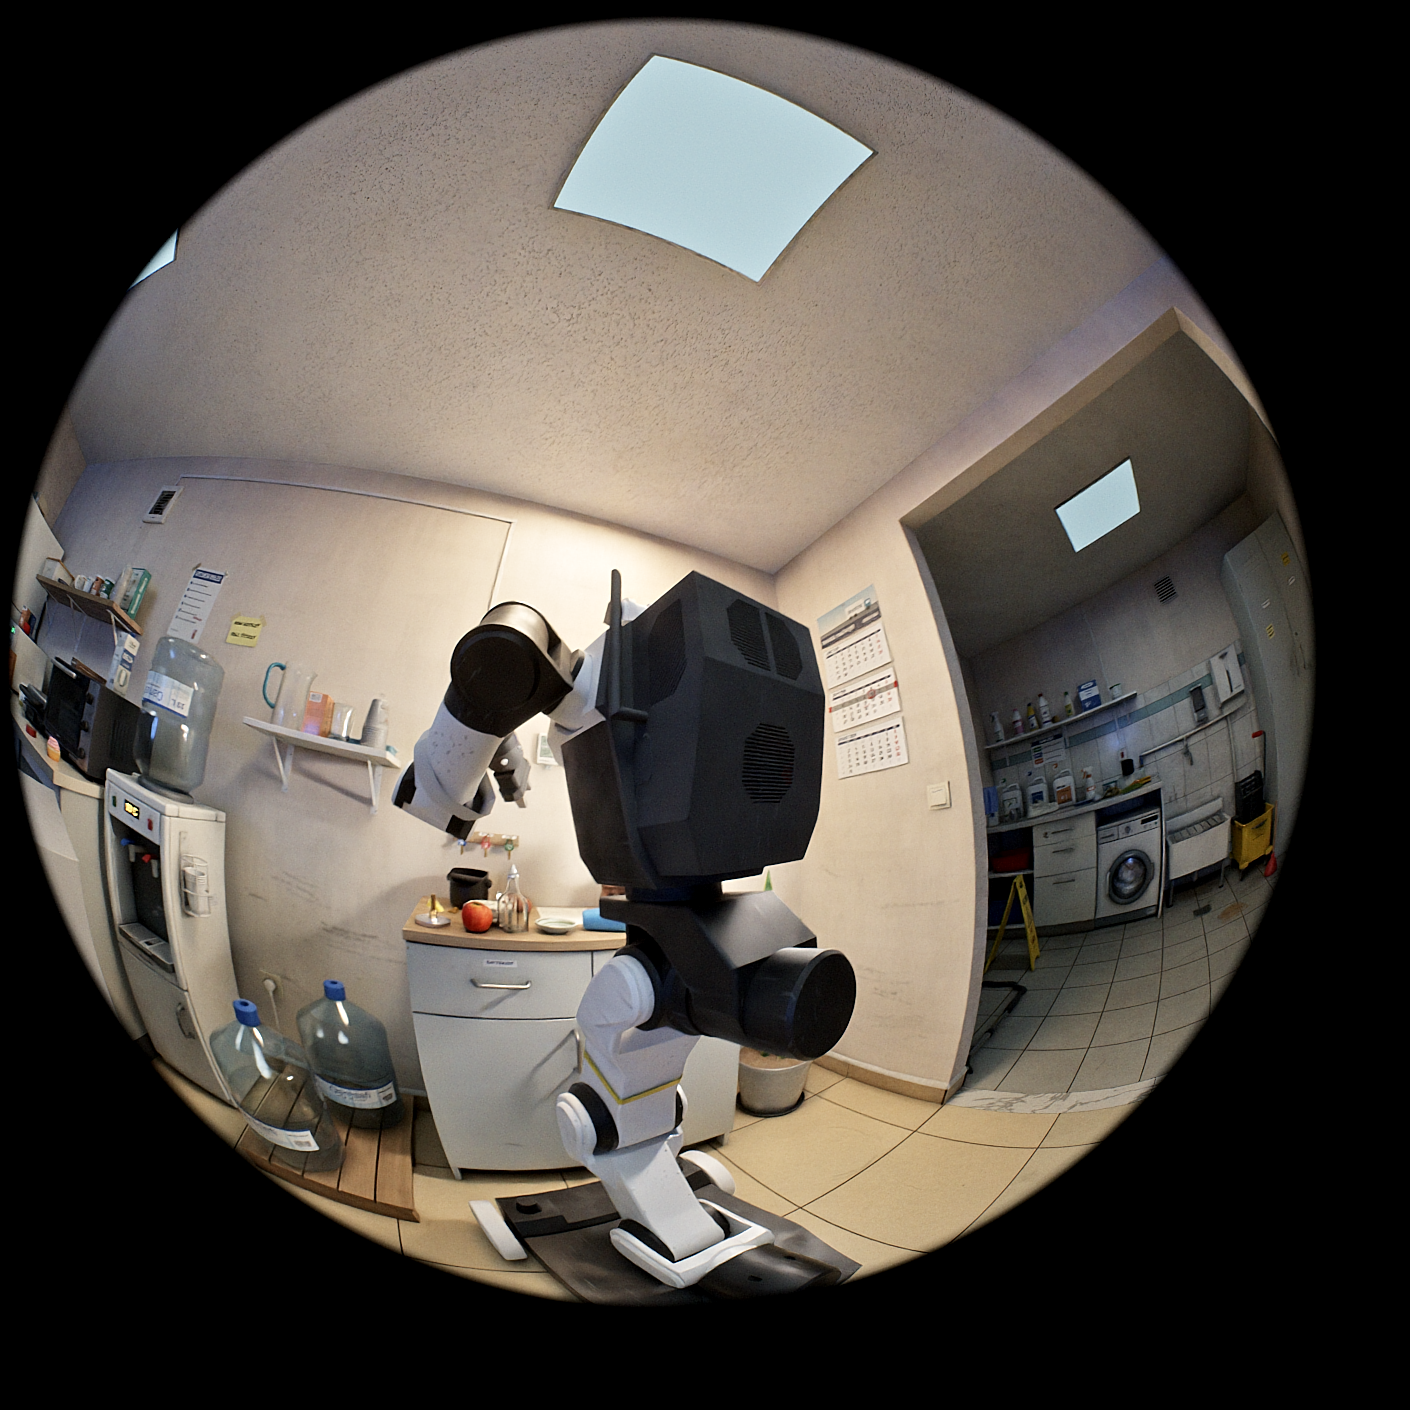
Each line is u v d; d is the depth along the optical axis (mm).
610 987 347
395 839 936
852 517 1577
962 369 852
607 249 658
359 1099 337
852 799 1348
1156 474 779
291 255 331
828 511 1605
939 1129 355
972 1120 318
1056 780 1934
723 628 389
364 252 468
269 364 662
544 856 1117
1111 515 1168
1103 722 1725
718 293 789
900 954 949
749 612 431
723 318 865
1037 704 2316
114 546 476
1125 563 1475
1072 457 991
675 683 383
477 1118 412
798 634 481
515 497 1542
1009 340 673
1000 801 2442
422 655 1169
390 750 935
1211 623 816
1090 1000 518
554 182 440
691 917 326
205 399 605
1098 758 1710
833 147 282
